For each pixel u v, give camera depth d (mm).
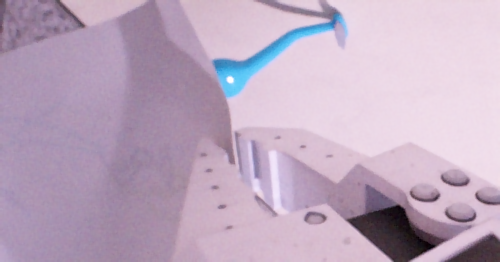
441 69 269
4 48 253
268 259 103
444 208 116
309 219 114
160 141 183
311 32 250
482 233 87
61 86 195
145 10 159
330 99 311
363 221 122
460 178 124
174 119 177
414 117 310
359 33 258
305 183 150
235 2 256
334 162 148
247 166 164
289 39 248
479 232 88
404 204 121
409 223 124
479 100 285
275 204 163
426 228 115
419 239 119
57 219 214
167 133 181
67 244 214
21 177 220
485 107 289
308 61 284
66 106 196
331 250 107
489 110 290
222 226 120
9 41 255
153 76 174
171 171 184
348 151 154
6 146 221
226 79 236
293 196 158
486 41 246
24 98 206
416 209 115
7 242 235
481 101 285
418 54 262
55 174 208
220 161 147
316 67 287
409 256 114
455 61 261
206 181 137
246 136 161
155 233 191
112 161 194
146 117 182
